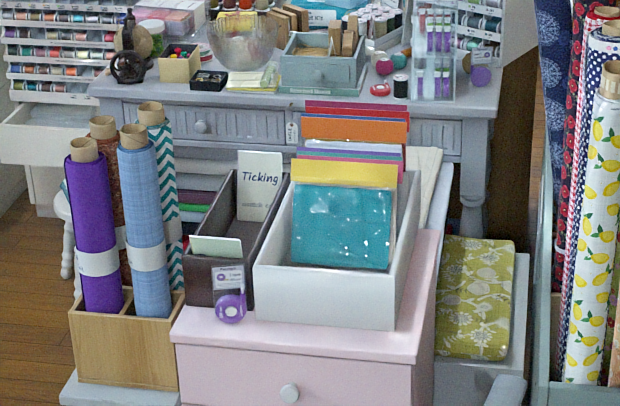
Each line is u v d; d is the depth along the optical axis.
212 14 3.314
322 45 2.938
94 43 3.496
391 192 2.009
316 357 1.869
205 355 1.910
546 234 2.339
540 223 2.443
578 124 1.976
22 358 3.188
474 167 2.833
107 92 2.905
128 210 1.889
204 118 2.913
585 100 1.852
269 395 1.925
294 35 2.922
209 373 1.926
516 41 2.976
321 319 1.900
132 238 1.914
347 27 3.073
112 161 1.957
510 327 2.533
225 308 1.898
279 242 2.023
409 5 3.045
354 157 2.046
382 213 2.015
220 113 2.898
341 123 2.048
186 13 3.126
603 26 1.804
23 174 4.052
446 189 2.642
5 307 3.416
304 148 2.075
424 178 2.626
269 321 1.921
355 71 2.781
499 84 2.860
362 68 2.902
